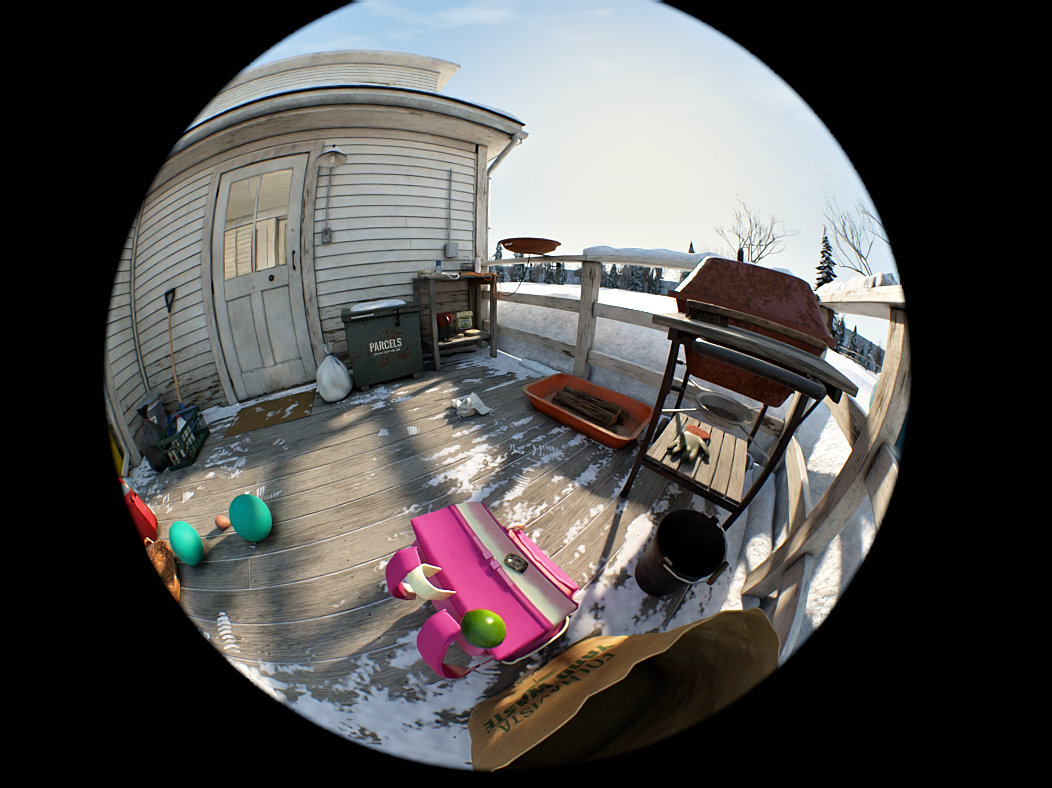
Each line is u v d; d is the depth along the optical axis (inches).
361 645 9.46
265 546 15.27
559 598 9.12
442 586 9.27
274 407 47.36
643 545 22.14
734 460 22.97
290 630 6.86
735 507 16.60
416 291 78.22
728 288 15.29
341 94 22.86
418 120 46.62
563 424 49.19
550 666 8.67
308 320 57.98
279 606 8.88
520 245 50.69
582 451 40.88
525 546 17.25
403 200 63.94
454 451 40.68
